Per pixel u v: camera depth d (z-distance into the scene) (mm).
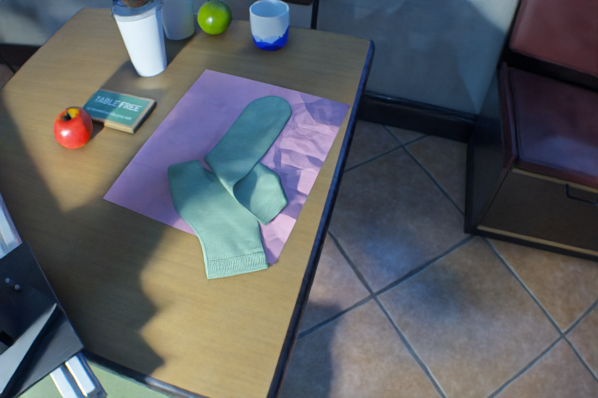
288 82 799
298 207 631
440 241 1431
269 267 573
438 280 1344
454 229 1458
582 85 1318
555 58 1218
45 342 455
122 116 734
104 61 856
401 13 1383
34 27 1858
